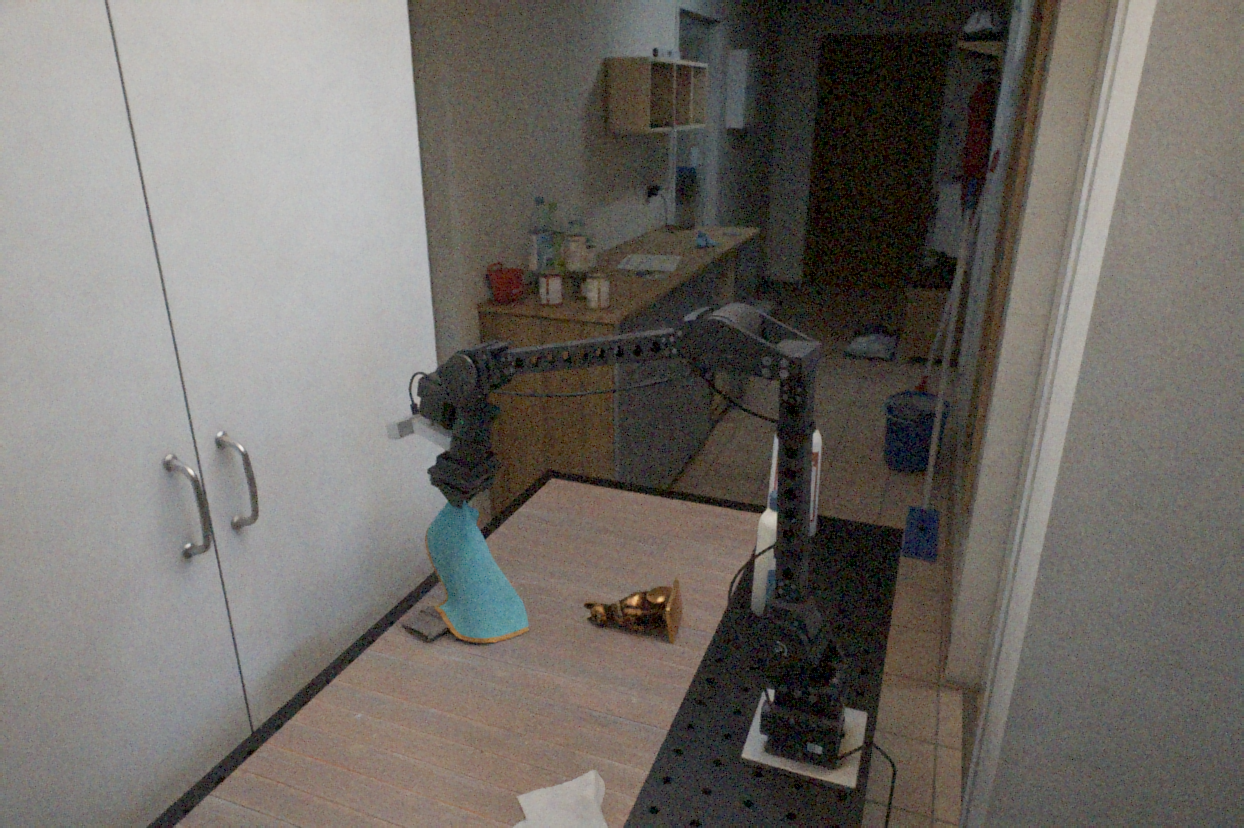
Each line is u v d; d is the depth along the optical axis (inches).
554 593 56.97
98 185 36.05
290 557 50.42
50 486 35.82
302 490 50.64
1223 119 32.67
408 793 40.61
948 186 218.19
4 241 32.76
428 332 61.01
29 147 33.18
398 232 56.13
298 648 52.20
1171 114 33.22
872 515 129.44
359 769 42.06
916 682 92.51
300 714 45.80
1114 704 42.23
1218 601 38.75
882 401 177.90
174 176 39.50
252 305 45.03
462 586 51.14
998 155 139.87
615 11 138.62
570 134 128.84
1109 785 43.81
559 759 42.69
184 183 40.06
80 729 38.70
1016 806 46.24
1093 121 69.50
